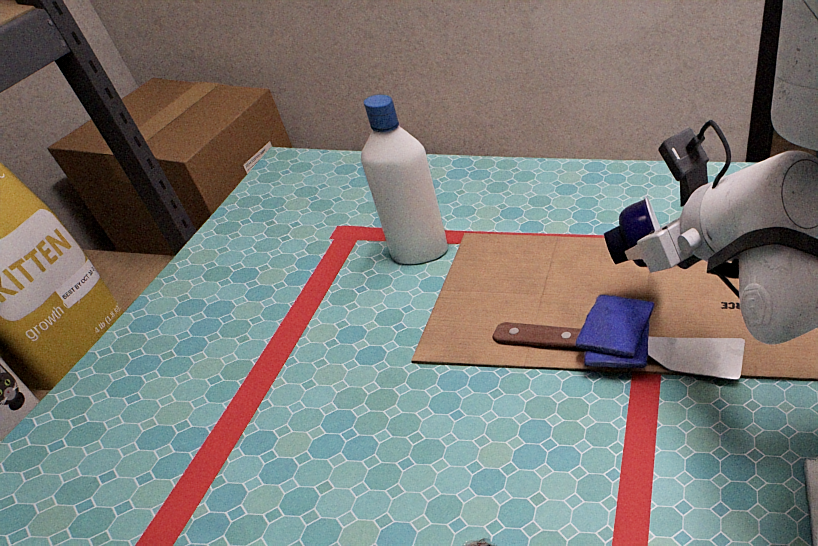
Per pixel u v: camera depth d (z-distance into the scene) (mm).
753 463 742
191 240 1036
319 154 1207
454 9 1672
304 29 1742
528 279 958
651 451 755
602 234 1037
